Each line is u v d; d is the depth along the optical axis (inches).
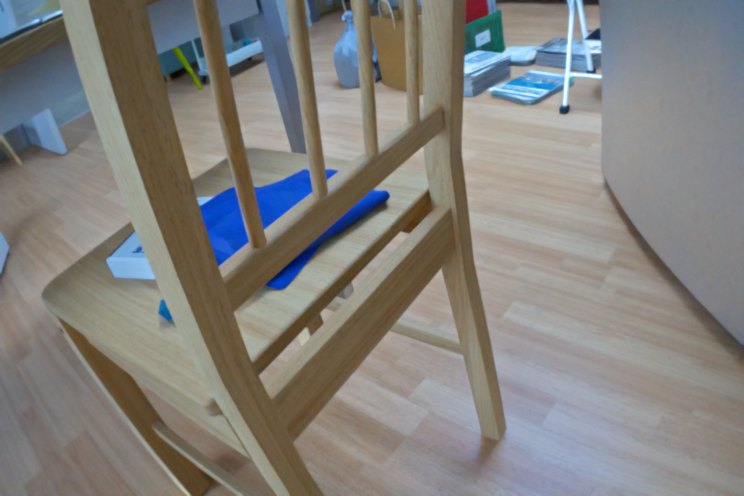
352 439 34.19
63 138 122.53
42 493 33.46
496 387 30.03
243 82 120.44
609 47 42.55
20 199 91.21
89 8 7.38
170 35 25.66
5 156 123.93
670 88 32.71
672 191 35.93
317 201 15.56
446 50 18.75
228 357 13.67
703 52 27.66
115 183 83.68
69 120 139.00
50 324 52.46
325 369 17.97
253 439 15.41
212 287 12.31
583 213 50.09
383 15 88.43
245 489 23.66
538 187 55.64
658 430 29.48
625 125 42.26
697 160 31.67
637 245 44.44
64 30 19.60
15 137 124.92
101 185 84.69
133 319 19.51
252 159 30.30
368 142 17.09
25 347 49.76
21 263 67.04
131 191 10.20
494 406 30.21
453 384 36.41
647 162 39.09
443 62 19.12
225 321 13.11
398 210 22.26
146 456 35.59
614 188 48.35
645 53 35.00
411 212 22.59
